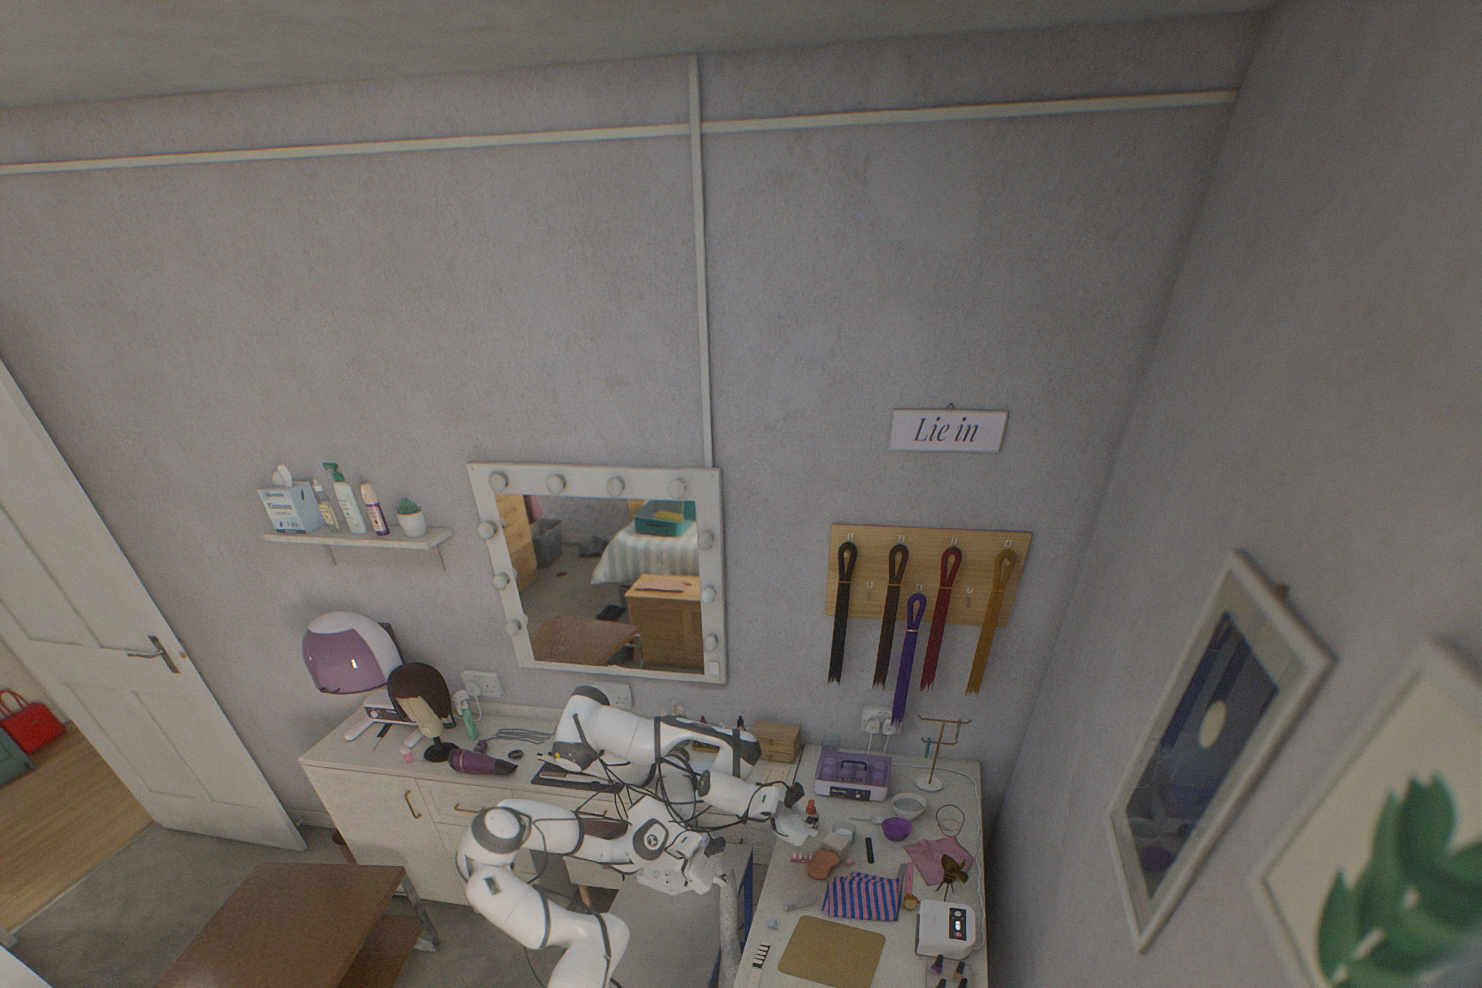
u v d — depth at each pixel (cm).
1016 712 230.0
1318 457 85.8
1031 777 213.7
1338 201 90.4
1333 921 68.5
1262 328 106.3
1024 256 153.5
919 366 171.2
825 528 202.4
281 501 219.0
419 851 281.7
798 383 179.0
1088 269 152.8
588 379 188.6
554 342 184.3
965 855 208.6
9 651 406.5
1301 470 89.2
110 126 172.2
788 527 204.4
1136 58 131.4
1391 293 76.6
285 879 258.0
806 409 182.6
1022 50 133.6
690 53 141.8
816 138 147.7
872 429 182.6
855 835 217.5
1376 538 72.8
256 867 263.3
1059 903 164.3
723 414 187.6
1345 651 74.9
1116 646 152.0
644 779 183.0
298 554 246.6
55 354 215.1
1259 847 85.3
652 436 195.1
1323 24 102.0
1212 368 123.1
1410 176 76.5
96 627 267.7
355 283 184.6
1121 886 123.3
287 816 327.8
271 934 237.7
